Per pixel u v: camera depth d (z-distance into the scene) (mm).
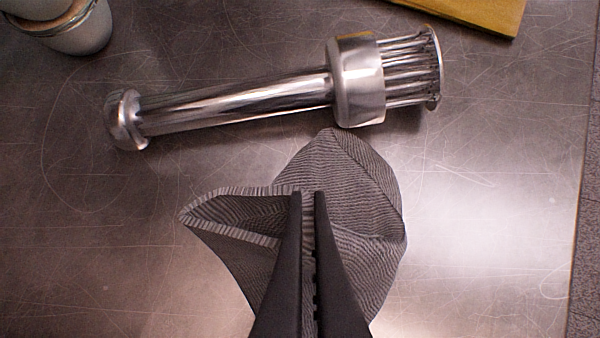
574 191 245
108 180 265
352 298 102
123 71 290
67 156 272
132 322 238
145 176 265
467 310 229
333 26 290
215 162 265
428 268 237
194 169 264
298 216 133
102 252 251
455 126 262
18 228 259
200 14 301
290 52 286
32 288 247
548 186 247
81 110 282
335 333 93
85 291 245
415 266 238
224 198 182
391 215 216
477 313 228
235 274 214
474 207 246
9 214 263
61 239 255
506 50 276
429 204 248
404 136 262
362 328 94
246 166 263
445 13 279
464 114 264
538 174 249
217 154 266
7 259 254
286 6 298
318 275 111
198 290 241
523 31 280
